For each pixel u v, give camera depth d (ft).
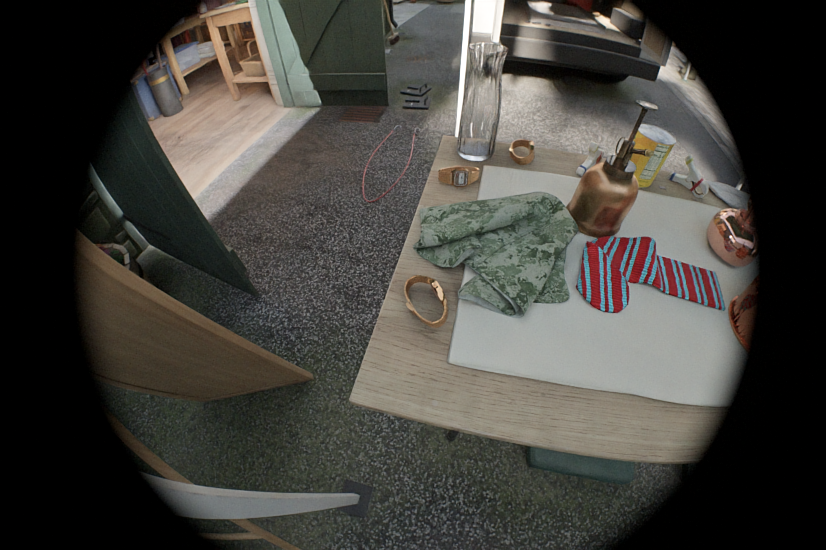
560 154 2.063
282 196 5.638
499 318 1.241
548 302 1.280
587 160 1.885
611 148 6.729
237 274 3.722
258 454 2.936
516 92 8.777
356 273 4.444
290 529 2.510
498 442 3.017
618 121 7.710
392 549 2.431
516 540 2.446
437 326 1.198
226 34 14.043
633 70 7.471
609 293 1.277
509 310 1.254
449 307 1.289
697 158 6.666
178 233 3.596
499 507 2.637
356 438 3.062
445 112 7.813
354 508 2.636
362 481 2.805
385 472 2.858
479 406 1.035
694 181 1.750
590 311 1.254
